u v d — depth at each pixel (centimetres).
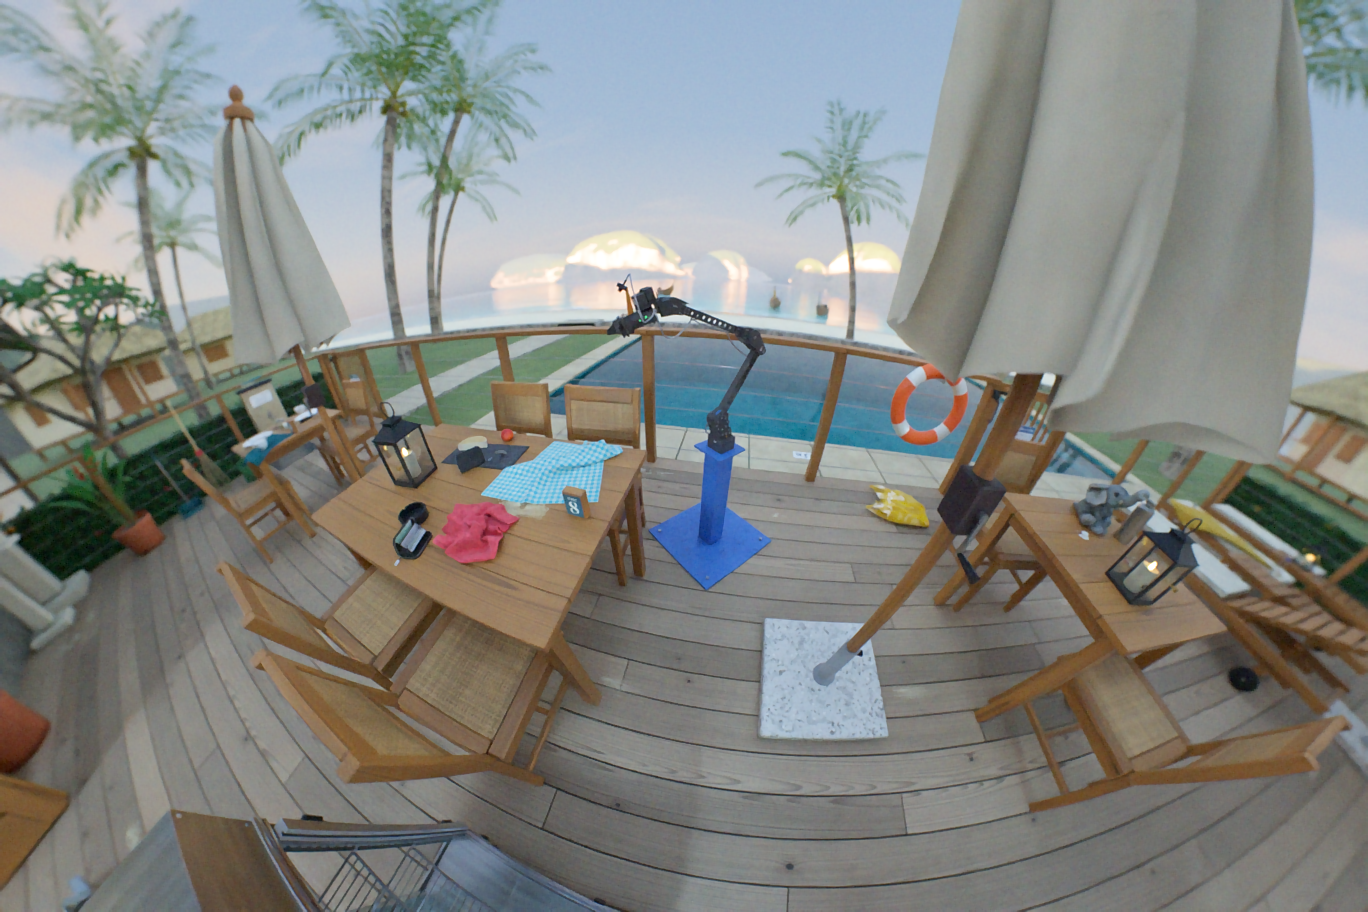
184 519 111.5
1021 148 19.1
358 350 251.6
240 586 33.8
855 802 58.2
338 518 72.6
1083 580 49.7
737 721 89.2
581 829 54.7
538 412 157.6
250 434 199.5
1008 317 23.5
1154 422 14.1
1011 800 41.6
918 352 41.0
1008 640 94.9
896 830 47.3
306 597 101.4
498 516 80.3
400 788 51.0
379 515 77.2
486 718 55.0
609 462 110.8
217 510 132.1
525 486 96.4
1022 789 42.8
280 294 69.7
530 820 54.5
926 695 85.3
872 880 36.6
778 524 184.5
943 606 120.9
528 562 70.1
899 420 171.3
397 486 91.2
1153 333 12.4
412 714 51.6
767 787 67.4
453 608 55.6
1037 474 170.7
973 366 29.9
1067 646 80.5
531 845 47.9
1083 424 20.9
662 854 50.1
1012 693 60.3
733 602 137.8
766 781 69.2
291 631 38.9
